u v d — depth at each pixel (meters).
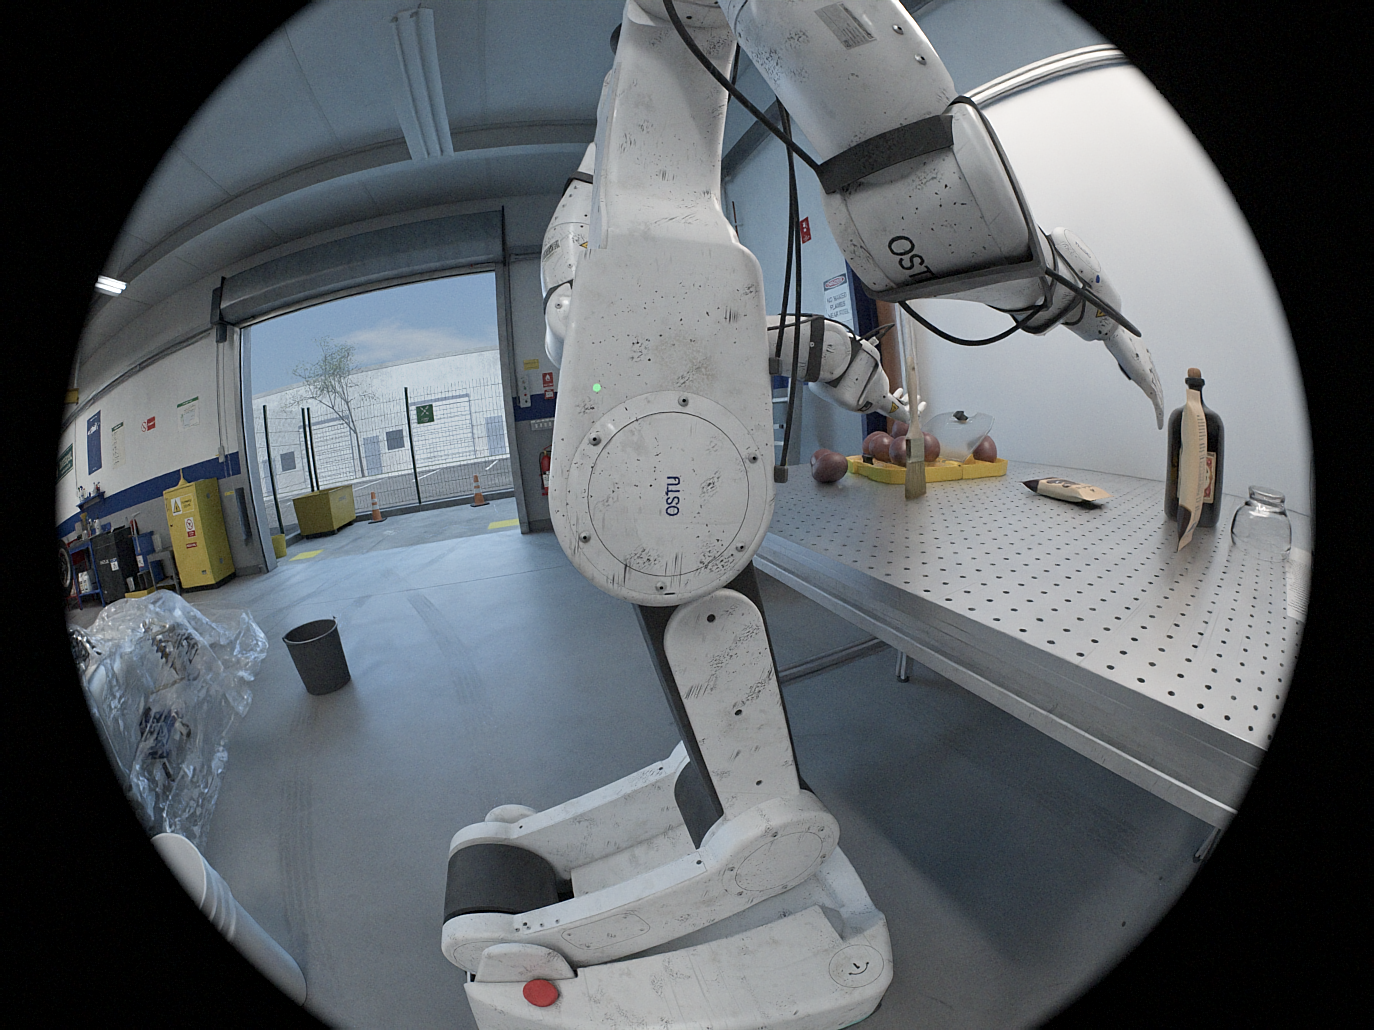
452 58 1.640
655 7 0.219
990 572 0.367
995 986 0.345
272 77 0.899
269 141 1.513
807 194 2.133
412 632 2.216
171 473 2.909
